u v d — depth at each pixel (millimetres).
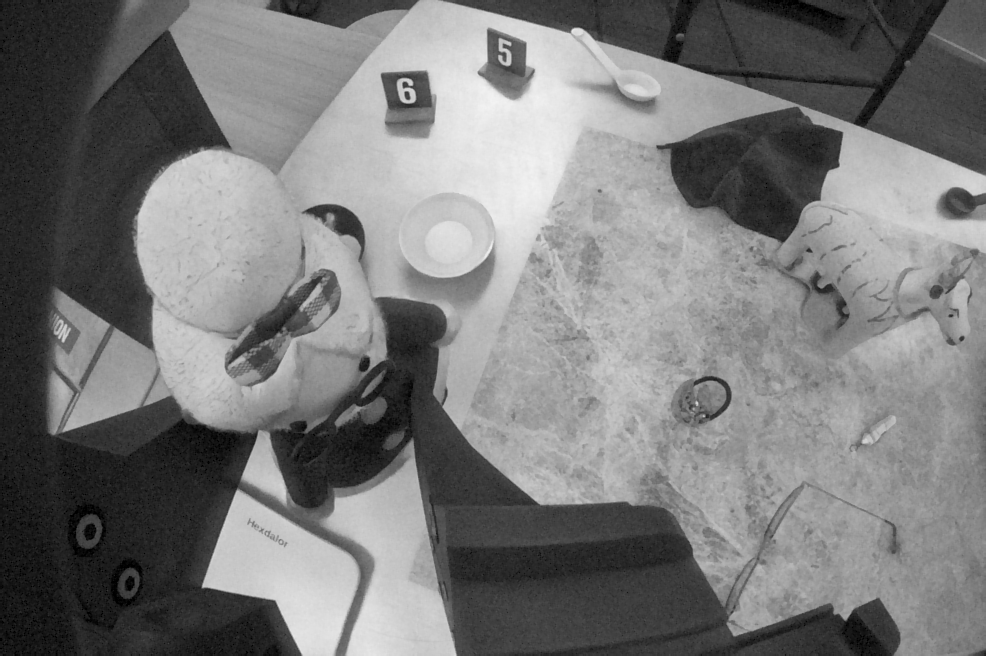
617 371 433
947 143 2043
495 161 549
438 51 636
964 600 313
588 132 592
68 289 223
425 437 83
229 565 239
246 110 654
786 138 619
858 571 336
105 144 248
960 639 286
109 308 267
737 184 558
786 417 427
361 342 70
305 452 78
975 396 457
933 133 2063
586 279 483
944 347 492
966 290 352
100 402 285
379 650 245
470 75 619
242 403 51
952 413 443
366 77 590
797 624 55
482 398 397
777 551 347
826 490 385
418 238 466
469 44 653
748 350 464
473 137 563
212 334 51
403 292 442
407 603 277
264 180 52
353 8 1917
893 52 2392
